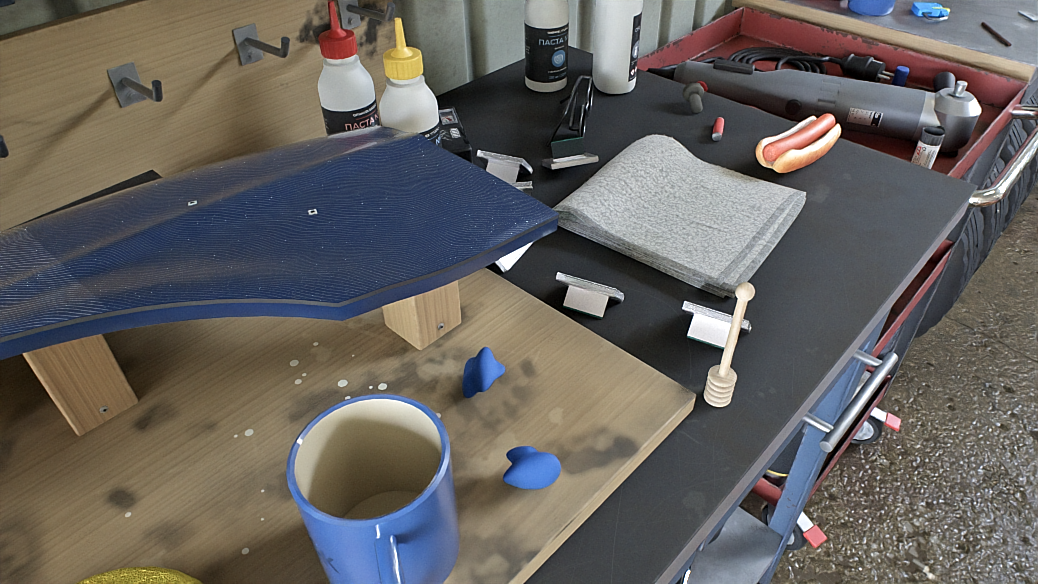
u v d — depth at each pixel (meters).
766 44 1.319
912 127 0.986
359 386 0.516
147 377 0.525
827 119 0.794
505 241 0.468
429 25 0.875
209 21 0.657
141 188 0.513
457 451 0.472
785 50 1.276
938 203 0.728
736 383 0.544
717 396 0.521
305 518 0.343
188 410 0.500
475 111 0.896
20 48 0.555
